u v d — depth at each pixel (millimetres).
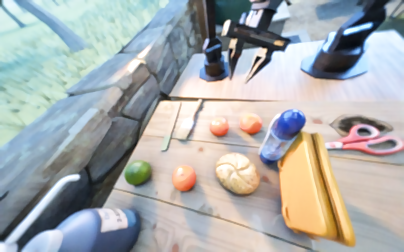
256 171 306
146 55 625
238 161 319
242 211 301
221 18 1397
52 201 348
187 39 1141
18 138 426
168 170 399
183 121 506
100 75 569
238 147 391
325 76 559
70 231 218
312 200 160
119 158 512
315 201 155
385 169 296
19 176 325
